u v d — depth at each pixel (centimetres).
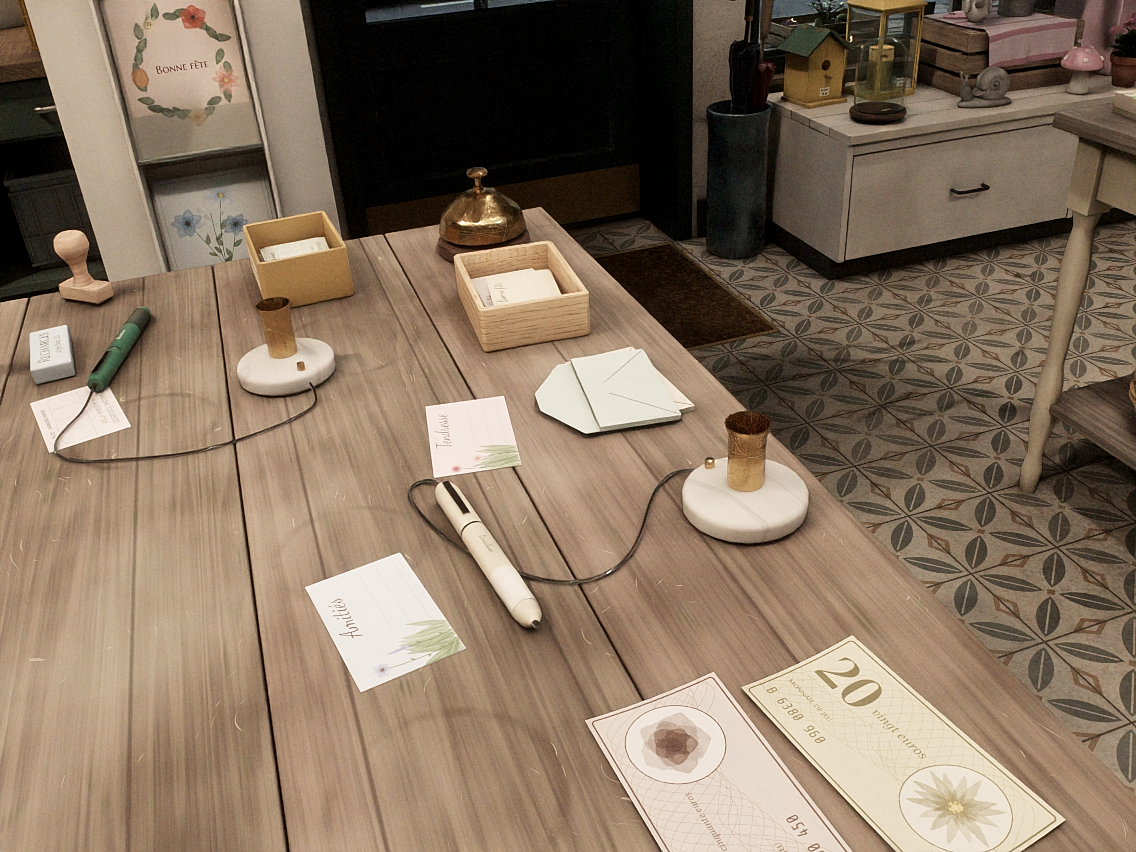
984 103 297.3
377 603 53.4
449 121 323.3
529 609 50.5
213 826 42.0
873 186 291.6
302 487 63.1
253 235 92.2
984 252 319.7
